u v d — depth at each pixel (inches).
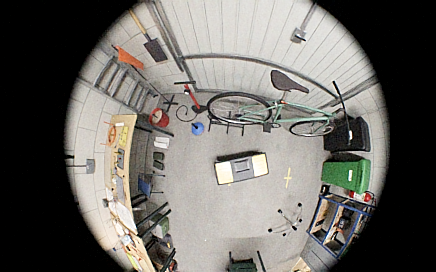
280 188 46.20
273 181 46.90
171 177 47.26
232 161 38.36
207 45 23.35
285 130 50.86
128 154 19.69
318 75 22.65
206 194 46.15
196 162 48.57
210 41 21.64
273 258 36.04
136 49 16.43
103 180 17.09
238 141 50.03
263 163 38.07
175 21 12.08
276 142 49.89
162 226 34.52
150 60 24.68
